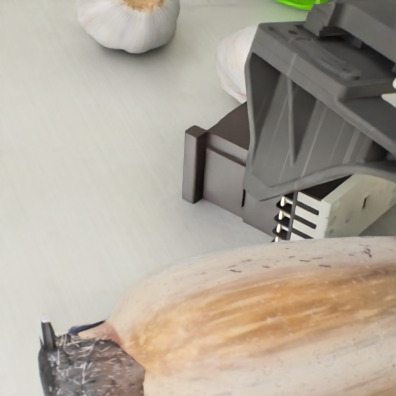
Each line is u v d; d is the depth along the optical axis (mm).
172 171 492
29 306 430
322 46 380
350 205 436
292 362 341
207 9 591
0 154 497
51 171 489
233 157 448
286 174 415
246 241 461
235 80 501
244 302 344
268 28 386
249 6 595
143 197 479
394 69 360
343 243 375
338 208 426
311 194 421
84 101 528
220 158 451
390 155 367
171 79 543
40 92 532
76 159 496
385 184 457
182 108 526
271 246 371
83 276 443
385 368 355
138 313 352
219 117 522
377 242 379
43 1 591
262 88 404
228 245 459
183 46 565
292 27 389
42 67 547
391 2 387
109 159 497
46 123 514
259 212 458
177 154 501
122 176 489
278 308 344
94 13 529
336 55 376
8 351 413
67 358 347
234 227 467
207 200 479
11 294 434
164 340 341
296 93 382
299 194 425
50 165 492
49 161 494
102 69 547
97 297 435
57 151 500
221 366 336
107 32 533
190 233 463
